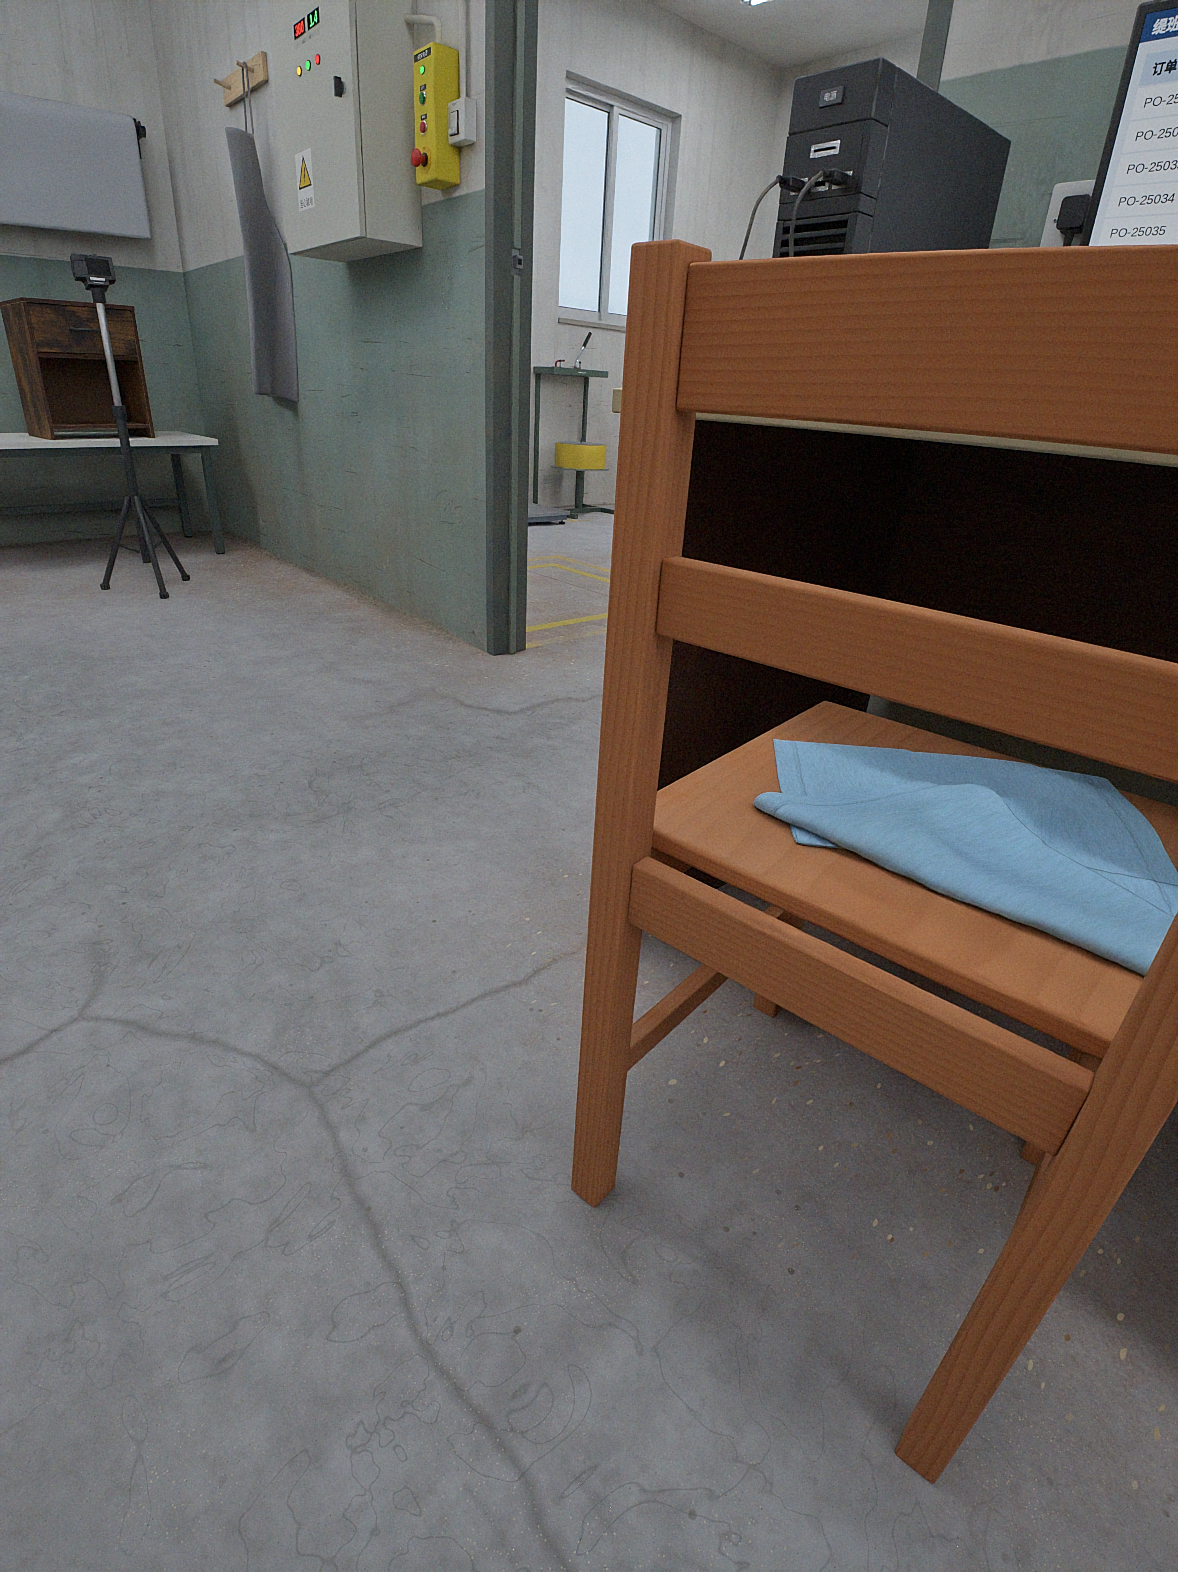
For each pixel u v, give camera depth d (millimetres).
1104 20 909
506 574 2273
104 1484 544
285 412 3039
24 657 2142
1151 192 774
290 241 2262
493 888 1266
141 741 1691
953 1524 552
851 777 689
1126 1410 623
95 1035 935
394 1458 575
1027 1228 448
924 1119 892
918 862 539
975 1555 535
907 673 401
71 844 1310
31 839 1316
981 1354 501
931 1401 545
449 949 1123
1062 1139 424
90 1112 836
